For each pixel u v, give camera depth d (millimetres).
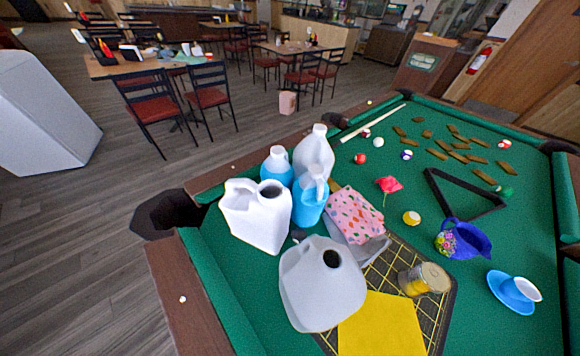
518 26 2584
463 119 1365
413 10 4936
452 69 3315
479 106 3317
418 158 951
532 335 451
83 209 1400
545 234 673
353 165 866
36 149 1445
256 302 453
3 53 1336
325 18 5073
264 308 446
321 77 2904
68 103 1686
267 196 497
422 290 437
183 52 2105
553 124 2749
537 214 740
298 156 562
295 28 5535
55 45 4315
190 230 531
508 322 467
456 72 3294
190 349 354
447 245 534
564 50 2454
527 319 475
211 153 1994
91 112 2380
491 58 2900
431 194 771
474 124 1331
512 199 790
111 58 1581
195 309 398
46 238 1228
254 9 9400
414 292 462
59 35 4992
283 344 402
